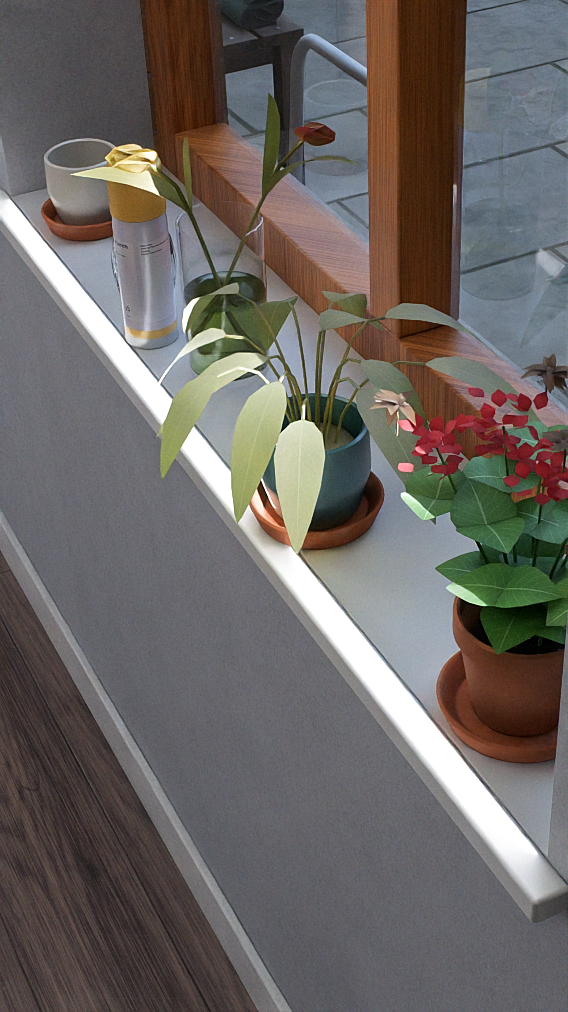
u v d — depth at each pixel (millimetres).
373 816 1419
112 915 2153
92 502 2079
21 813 2308
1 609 2678
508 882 1102
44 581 2575
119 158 1385
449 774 1169
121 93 1974
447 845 1272
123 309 1661
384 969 1524
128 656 2160
